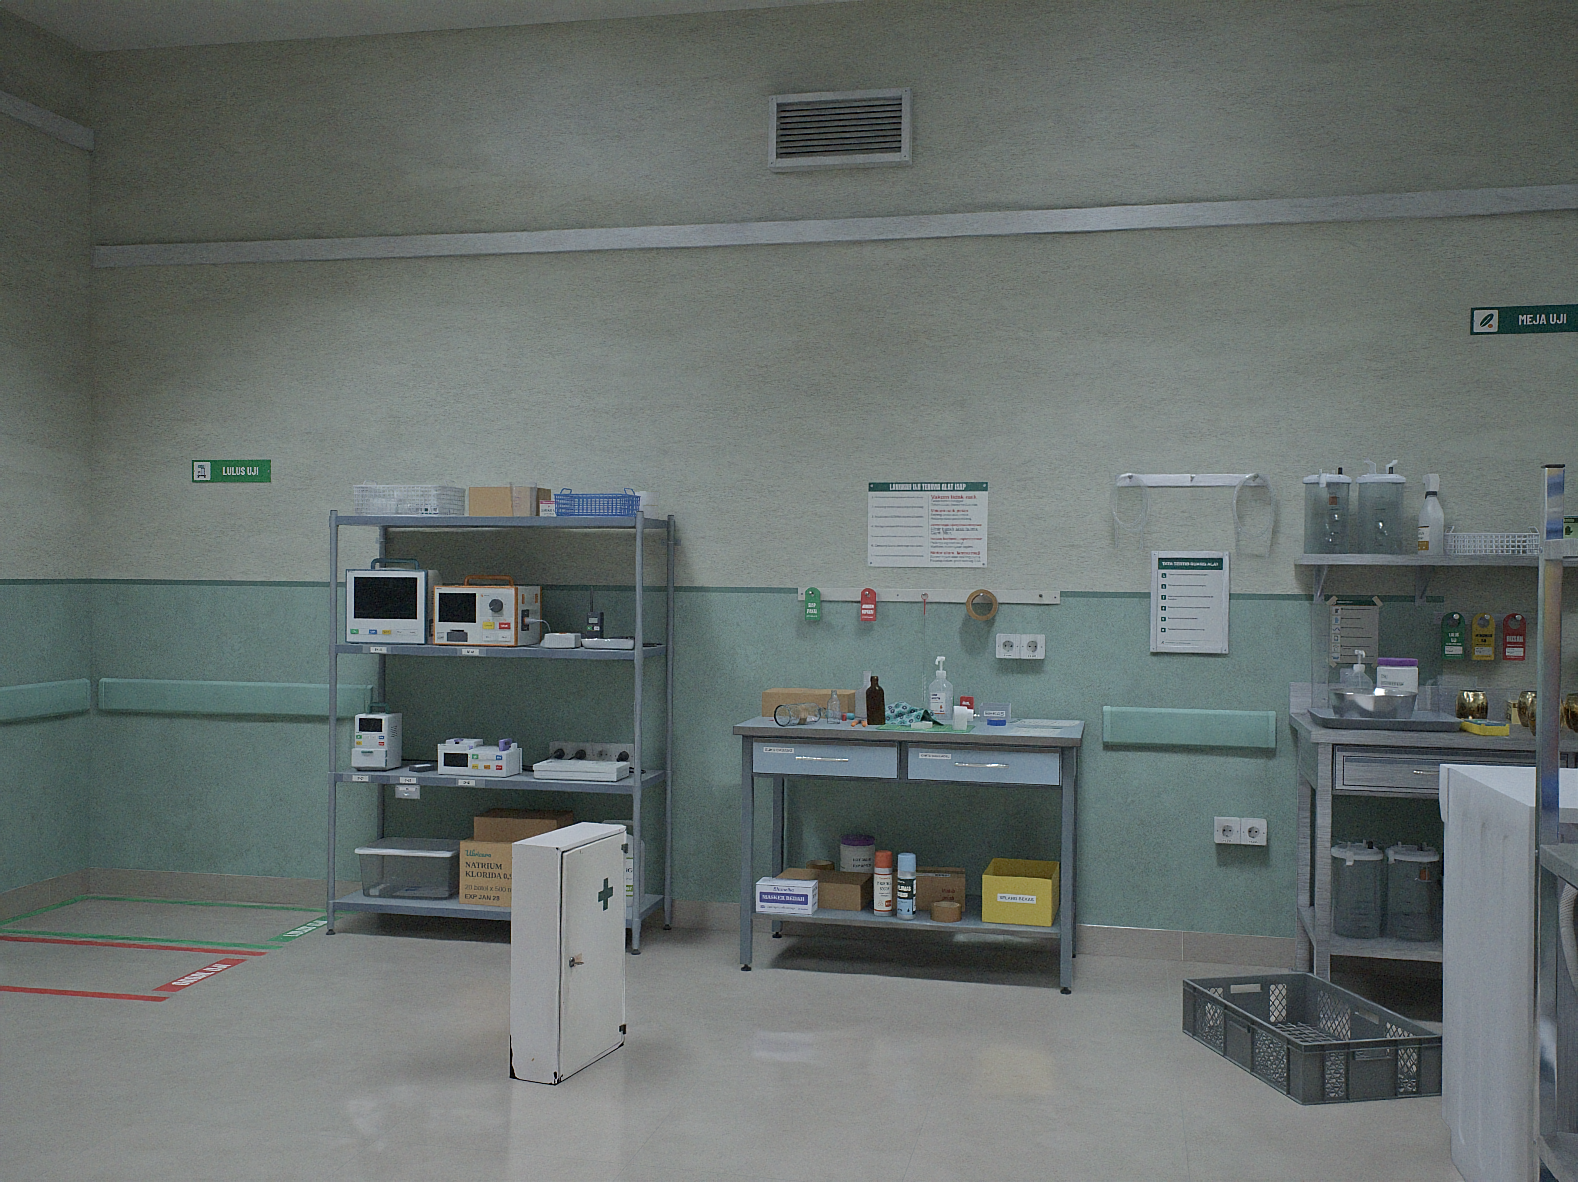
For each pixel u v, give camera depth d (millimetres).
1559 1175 1993
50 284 5725
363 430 5699
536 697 5563
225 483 5827
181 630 5877
